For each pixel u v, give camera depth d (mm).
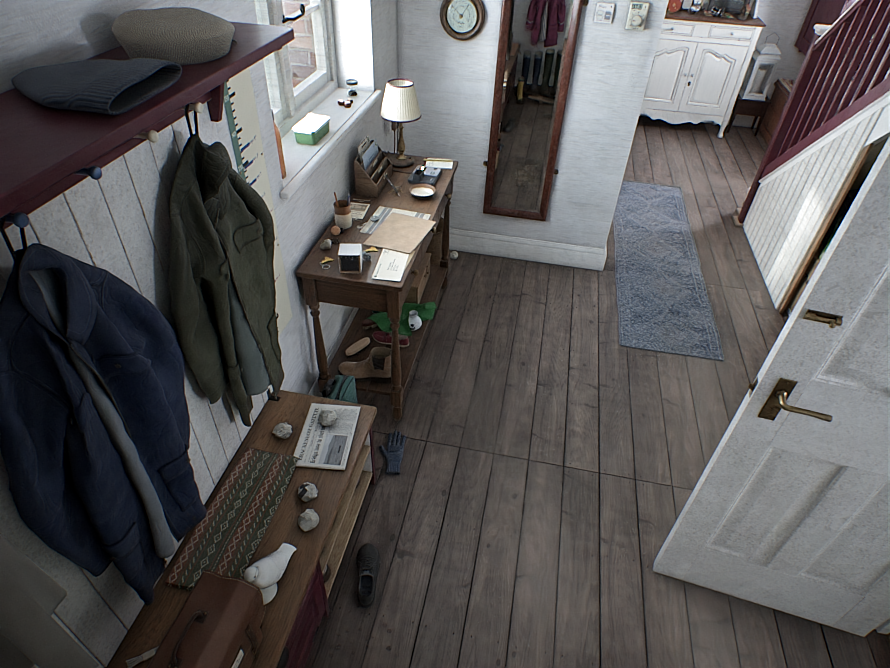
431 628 1981
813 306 1327
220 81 1074
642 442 2648
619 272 3716
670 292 3566
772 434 1591
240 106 1653
